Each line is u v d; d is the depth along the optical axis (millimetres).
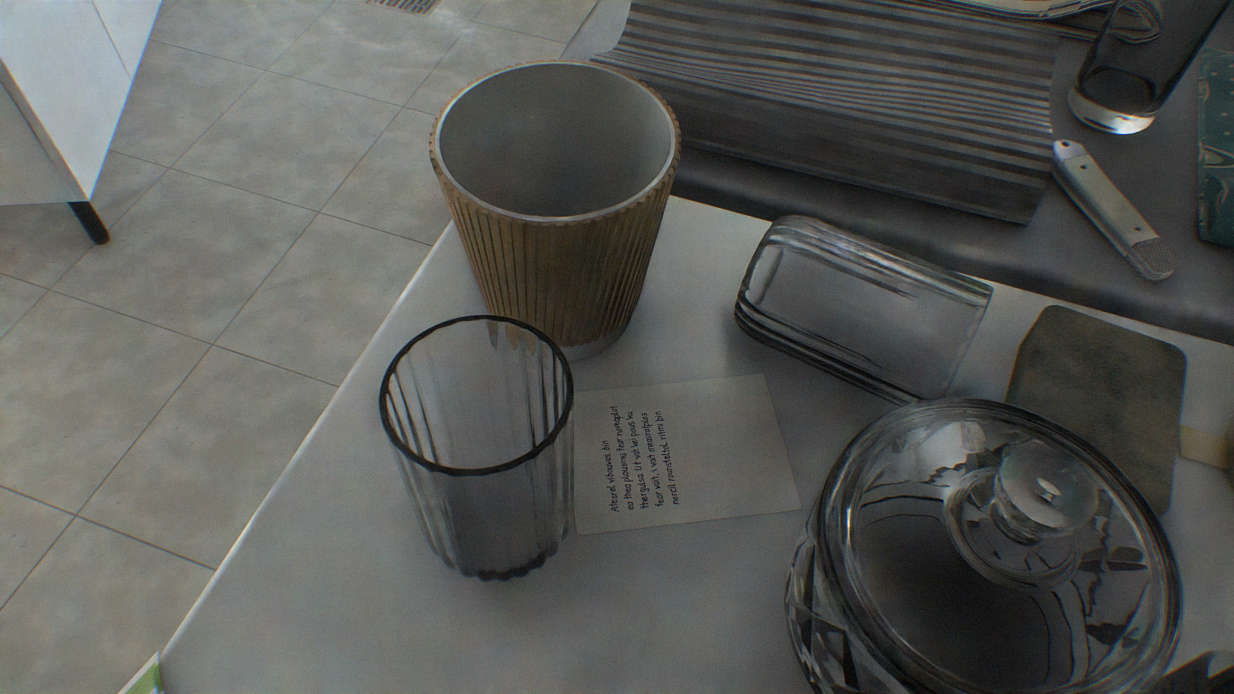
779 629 357
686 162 521
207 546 1266
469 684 341
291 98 1863
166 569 1244
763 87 509
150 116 1818
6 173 1394
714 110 500
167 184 1701
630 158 413
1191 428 416
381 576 366
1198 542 384
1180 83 578
